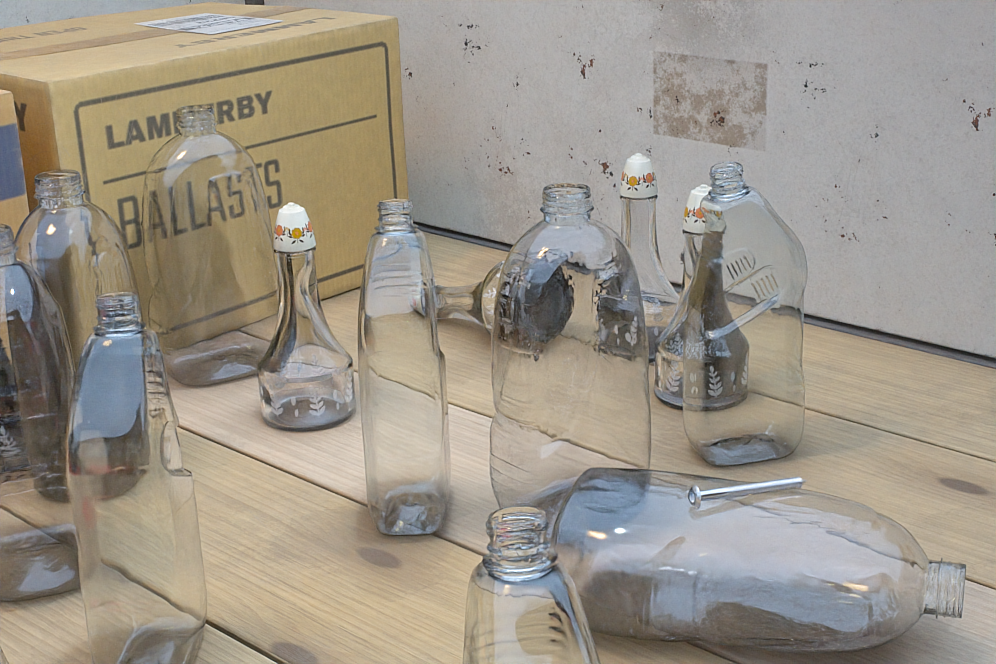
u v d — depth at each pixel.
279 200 1.621
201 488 1.257
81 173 1.434
